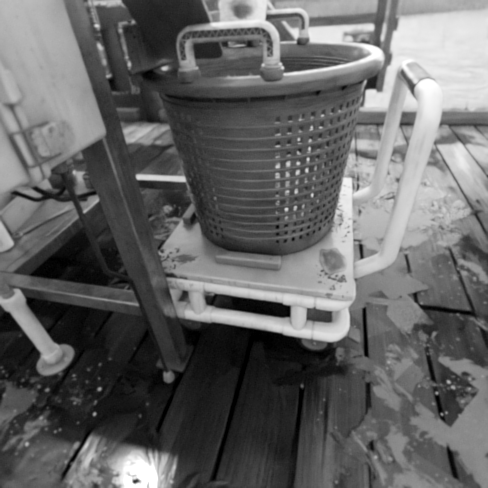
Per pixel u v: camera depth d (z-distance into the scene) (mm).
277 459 638
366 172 1614
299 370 786
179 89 482
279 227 646
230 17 748
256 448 656
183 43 442
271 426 688
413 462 618
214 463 642
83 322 954
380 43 4772
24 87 321
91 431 719
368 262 656
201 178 622
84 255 1218
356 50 651
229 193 606
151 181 1212
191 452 658
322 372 778
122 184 512
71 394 776
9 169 314
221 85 451
